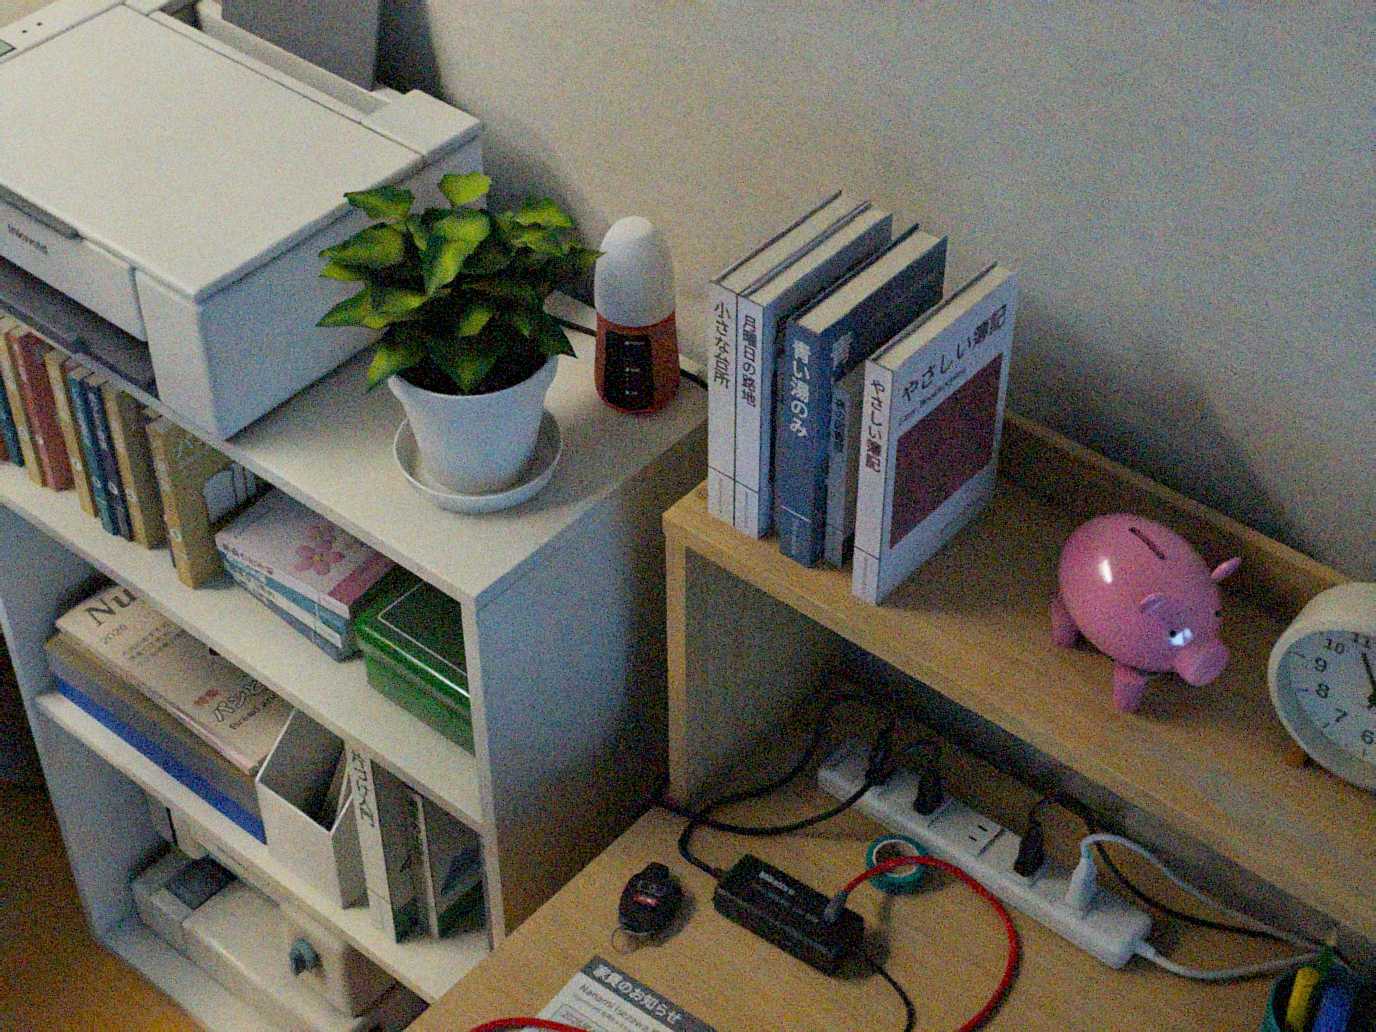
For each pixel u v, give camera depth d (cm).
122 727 222.5
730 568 154.1
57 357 192.4
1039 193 148.5
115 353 174.9
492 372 160.7
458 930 207.0
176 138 175.2
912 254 145.6
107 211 168.1
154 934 254.3
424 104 178.6
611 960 165.3
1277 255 138.5
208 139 175.1
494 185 187.1
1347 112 130.0
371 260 153.6
